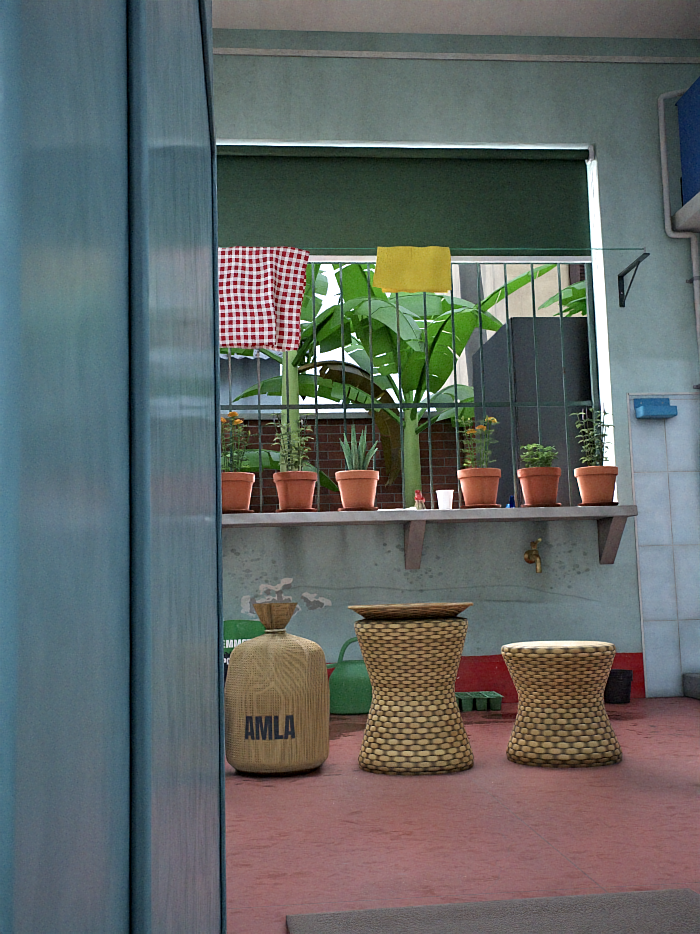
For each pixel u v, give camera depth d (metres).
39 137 0.118
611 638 4.170
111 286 0.180
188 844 0.382
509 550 4.173
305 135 4.302
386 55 4.365
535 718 2.719
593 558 4.203
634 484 4.257
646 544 4.231
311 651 2.717
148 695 0.199
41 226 0.118
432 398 9.578
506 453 4.708
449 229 4.370
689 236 4.366
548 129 4.409
